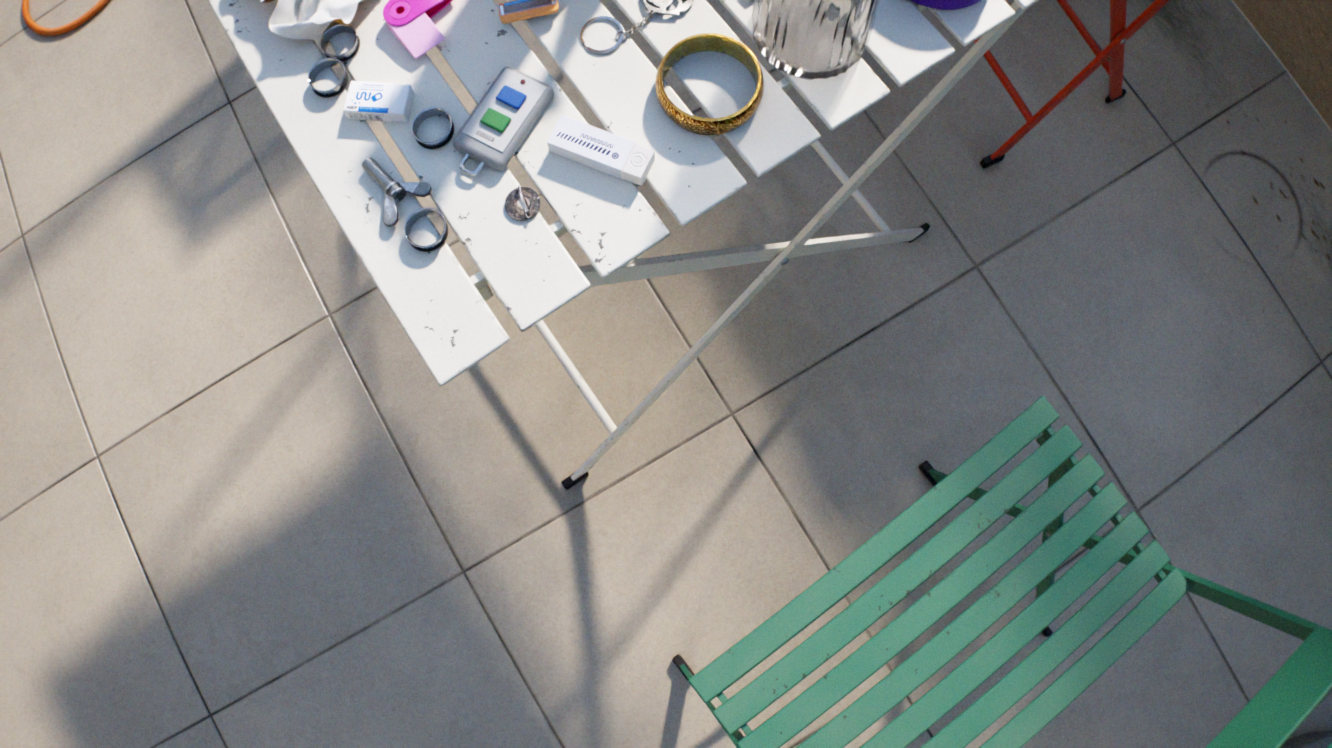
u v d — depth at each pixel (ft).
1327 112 4.651
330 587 4.173
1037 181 4.617
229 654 4.097
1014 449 2.788
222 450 4.332
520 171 4.658
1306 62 4.613
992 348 4.408
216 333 4.476
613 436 3.983
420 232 2.103
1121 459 4.268
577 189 2.122
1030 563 2.703
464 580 4.178
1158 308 4.447
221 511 4.261
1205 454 4.265
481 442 4.330
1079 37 4.828
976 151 4.660
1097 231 4.549
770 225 4.571
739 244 4.549
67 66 4.892
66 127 4.789
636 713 4.028
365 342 4.454
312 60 2.220
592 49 2.203
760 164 2.131
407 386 4.399
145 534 4.234
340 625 4.130
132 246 4.599
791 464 4.288
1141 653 4.043
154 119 4.781
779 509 4.239
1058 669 4.038
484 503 4.262
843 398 4.359
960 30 2.215
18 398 4.407
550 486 4.278
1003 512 2.742
